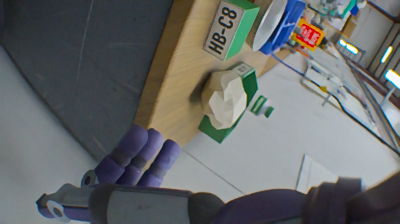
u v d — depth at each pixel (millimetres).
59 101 484
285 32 780
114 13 326
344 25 14414
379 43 16002
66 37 400
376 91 7415
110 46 350
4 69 567
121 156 151
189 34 293
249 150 763
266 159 760
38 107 530
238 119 685
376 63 15815
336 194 78
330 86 2056
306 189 704
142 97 345
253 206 89
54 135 491
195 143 686
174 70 319
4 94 498
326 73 2477
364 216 54
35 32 463
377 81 12070
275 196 92
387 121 2064
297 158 841
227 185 600
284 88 1445
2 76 541
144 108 350
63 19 391
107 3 327
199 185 564
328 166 886
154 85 327
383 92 7140
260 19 376
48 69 470
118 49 344
